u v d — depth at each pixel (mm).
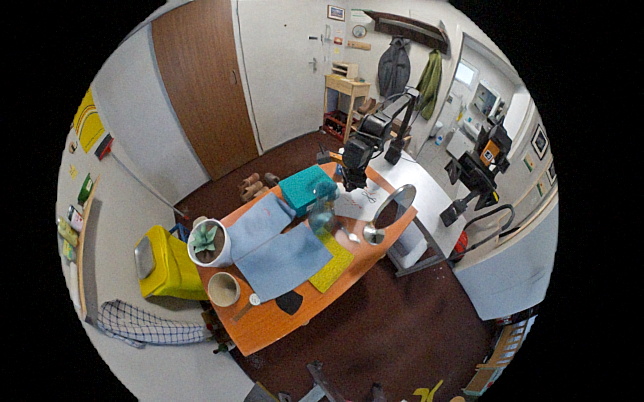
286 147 1961
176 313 628
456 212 598
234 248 438
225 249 379
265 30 682
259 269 438
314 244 492
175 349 392
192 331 543
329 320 1020
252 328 370
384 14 422
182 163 1237
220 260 381
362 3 463
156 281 469
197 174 1462
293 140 2019
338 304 1083
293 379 748
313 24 780
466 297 947
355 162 389
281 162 1817
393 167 928
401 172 909
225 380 492
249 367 781
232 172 1753
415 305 1021
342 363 824
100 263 206
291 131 1884
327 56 1233
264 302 414
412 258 1099
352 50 1155
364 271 461
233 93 1063
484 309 665
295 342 929
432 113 990
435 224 721
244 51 783
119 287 284
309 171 565
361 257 484
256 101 1286
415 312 988
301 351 890
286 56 1028
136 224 658
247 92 1160
